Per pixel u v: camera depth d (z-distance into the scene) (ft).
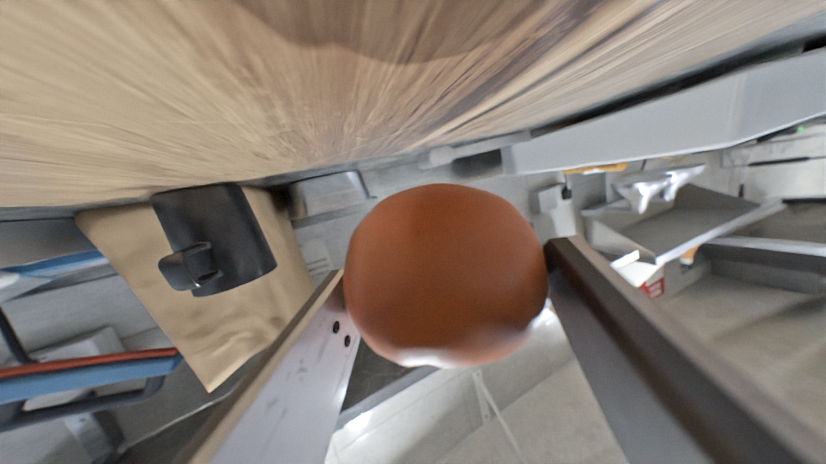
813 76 1.002
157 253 0.946
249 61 0.197
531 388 3.276
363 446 2.358
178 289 0.653
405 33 0.204
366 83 0.280
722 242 3.966
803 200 5.011
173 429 1.686
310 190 1.301
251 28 0.165
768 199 5.092
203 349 1.045
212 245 0.747
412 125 0.558
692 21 0.372
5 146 0.292
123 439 1.651
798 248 3.488
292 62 0.209
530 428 2.884
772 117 0.960
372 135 0.566
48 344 1.487
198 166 0.501
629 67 0.527
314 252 1.930
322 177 1.326
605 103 1.103
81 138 0.290
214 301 1.080
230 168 0.582
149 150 0.358
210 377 1.065
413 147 0.968
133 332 1.595
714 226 3.156
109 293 1.531
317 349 0.193
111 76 0.193
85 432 1.544
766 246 3.663
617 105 1.343
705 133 0.949
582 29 0.284
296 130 0.397
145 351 1.196
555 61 0.362
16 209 0.666
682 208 3.953
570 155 1.415
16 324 1.441
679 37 0.427
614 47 0.375
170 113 0.259
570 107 0.897
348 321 0.241
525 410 3.078
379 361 1.776
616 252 2.994
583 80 0.528
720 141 0.927
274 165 0.666
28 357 1.347
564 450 2.644
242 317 1.159
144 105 0.237
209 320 1.065
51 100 0.216
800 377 3.065
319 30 0.178
